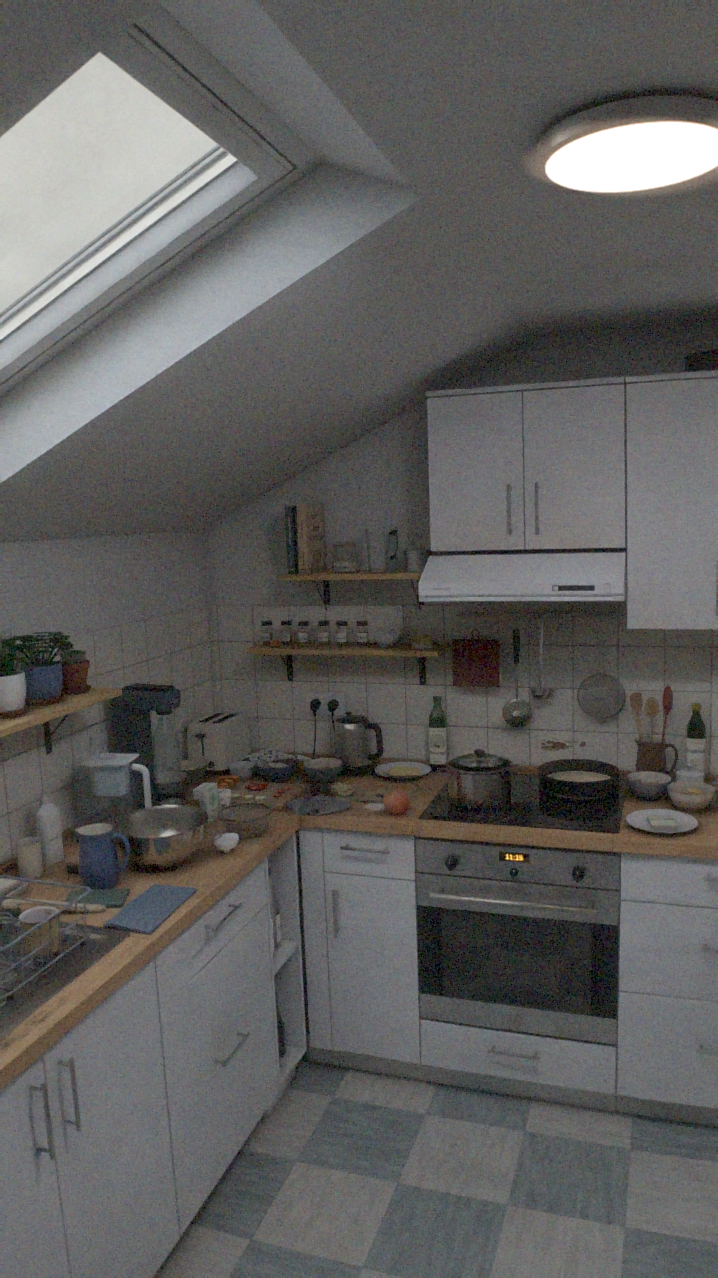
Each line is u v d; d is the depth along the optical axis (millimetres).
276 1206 2322
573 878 2508
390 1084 2834
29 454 1918
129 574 2957
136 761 2762
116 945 1937
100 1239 1789
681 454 2543
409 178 1492
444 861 2652
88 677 2738
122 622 2921
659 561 2603
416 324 2248
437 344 2503
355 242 1629
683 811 2653
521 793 2879
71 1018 1679
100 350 1827
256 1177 2434
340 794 2908
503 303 2414
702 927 2429
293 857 2774
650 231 1819
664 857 2438
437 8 970
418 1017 2751
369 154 1446
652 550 2606
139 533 3004
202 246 1712
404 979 2749
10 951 1701
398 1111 2699
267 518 3340
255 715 3462
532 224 1759
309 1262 2131
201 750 3219
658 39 1045
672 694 2873
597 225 1774
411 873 2692
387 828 2676
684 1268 2054
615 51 1074
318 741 3389
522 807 2743
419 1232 2215
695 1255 2090
